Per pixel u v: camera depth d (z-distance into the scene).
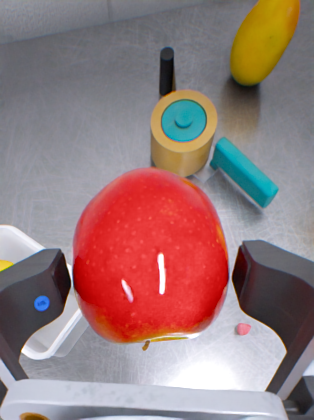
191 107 0.423
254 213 0.462
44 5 0.484
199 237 0.098
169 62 0.431
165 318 0.105
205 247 0.099
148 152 0.480
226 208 0.466
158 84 0.486
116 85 0.491
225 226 0.464
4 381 0.071
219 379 0.450
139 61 0.491
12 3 0.477
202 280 0.101
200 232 0.098
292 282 0.088
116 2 0.491
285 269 0.090
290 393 0.069
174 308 0.102
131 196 0.095
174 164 0.444
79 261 0.109
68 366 0.467
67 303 0.472
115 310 0.105
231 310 0.455
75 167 0.487
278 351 0.447
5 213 0.490
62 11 0.494
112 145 0.485
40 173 0.490
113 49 0.495
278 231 0.458
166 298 0.099
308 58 0.472
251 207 0.463
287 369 0.070
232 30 0.483
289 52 0.474
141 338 0.115
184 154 0.424
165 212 0.094
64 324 0.470
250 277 0.100
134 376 0.459
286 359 0.070
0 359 0.069
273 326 0.103
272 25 0.390
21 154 0.495
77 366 0.466
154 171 0.100
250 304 0.106
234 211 0.465
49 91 0.499
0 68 0.507
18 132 0.498
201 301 0.105
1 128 0.500
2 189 0.493
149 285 0.097
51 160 0.491
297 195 0.459
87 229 0.105
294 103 0.469
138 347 0.462
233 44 0.434
